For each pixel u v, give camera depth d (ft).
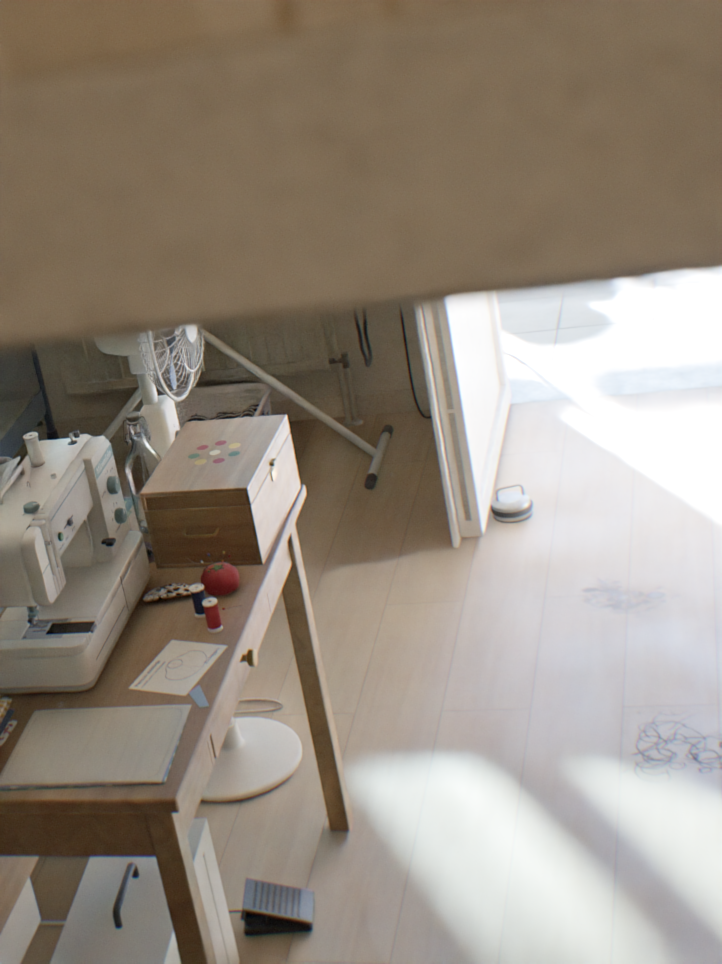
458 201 1.172
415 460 16.774
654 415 16.527
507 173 1.155
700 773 11.502
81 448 9.972
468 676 13.158
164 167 1.223
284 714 13.235
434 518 15.601
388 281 1.208
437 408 14.575
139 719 8.951
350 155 1.181
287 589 11.170
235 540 10.218
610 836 11.123
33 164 1.252
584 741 12.099
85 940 9.680
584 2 1.100
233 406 17.826
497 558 14.696
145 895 9.926
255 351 17.857
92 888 10.092
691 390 16.849
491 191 1.163
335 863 11.480
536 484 15.769
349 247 1.206
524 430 16.851
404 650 13.692
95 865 10.286
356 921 10.915
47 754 8.840
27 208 1.266
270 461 10.487
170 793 8.317
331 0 1.184
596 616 13.531
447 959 10.427
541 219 1.160
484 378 16.248
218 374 18.050
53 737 8.975
